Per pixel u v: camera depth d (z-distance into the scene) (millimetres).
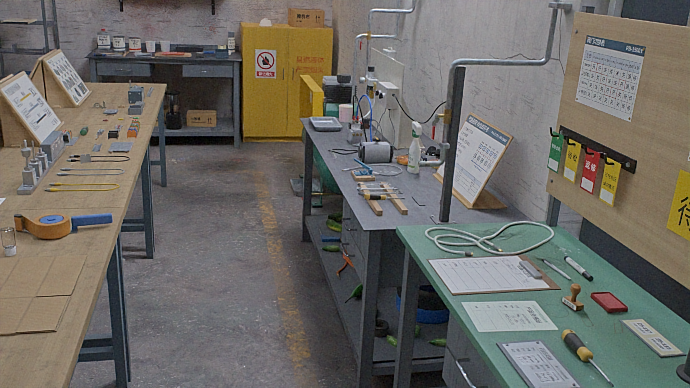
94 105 3879
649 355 1524
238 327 3124
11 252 1958
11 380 1396
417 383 2771
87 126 3434
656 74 1697
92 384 2654
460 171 2744
